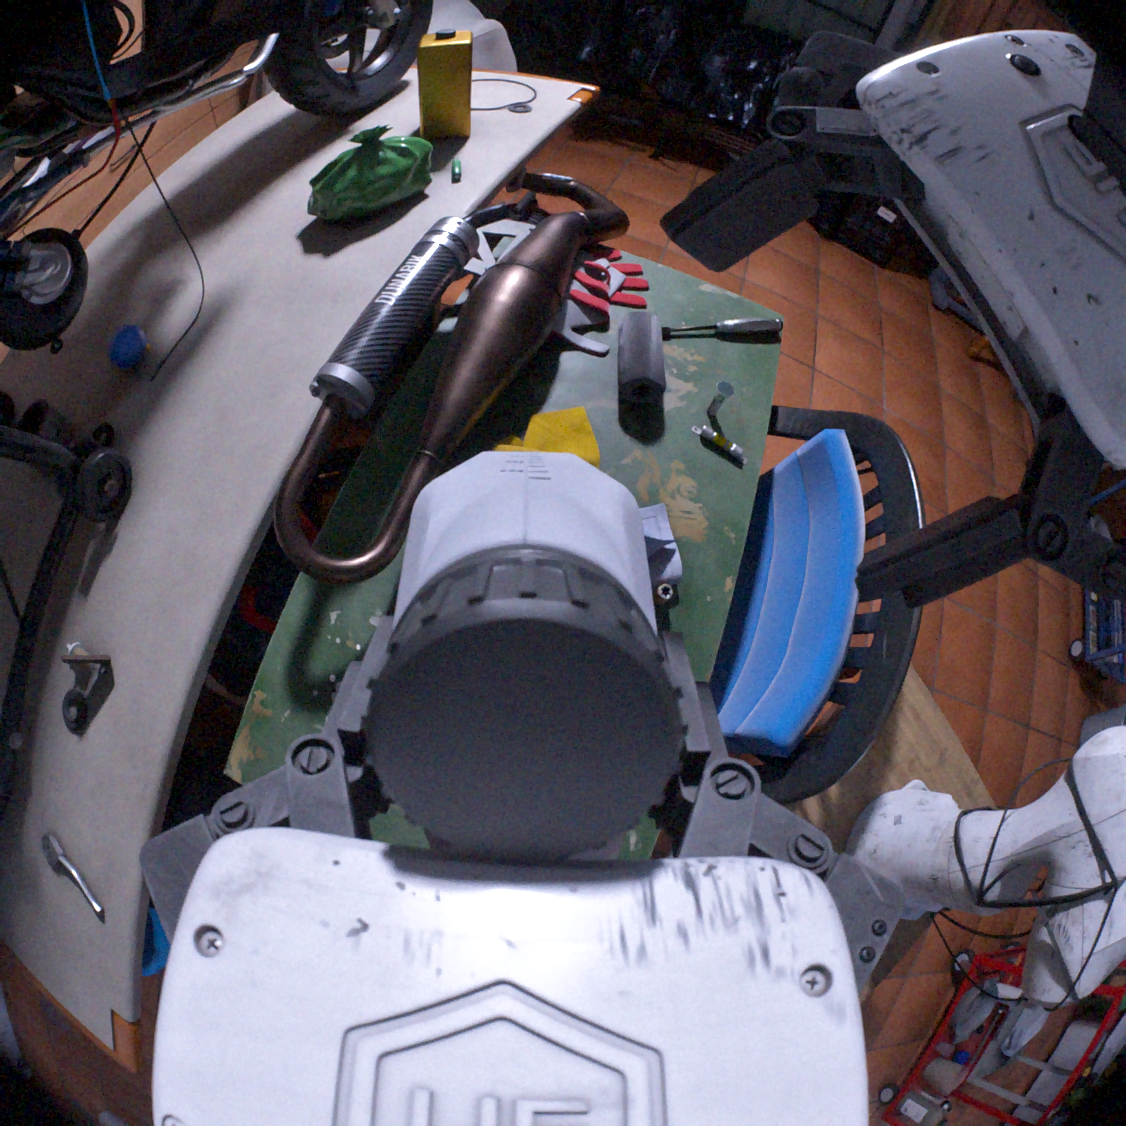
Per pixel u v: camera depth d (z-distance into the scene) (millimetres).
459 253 490
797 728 458
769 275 1682
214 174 610
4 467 412
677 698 60
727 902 60
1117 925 130
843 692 471
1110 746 214
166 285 520
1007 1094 455
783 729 454
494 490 126
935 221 90
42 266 232
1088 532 68
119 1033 228
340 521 513
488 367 490
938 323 1797
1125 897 139
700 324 645
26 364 462
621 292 646
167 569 417
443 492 127
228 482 450
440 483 133
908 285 1849
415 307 459
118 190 846
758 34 1092
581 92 763
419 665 55
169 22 244
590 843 63
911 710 565
